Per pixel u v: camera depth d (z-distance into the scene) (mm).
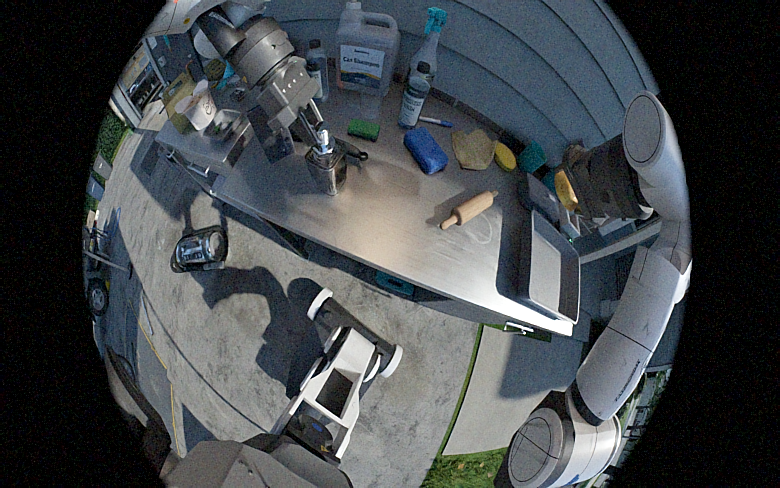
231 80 443
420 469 890
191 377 737
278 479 83
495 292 416
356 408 391
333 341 560
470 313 841
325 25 397
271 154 379
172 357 710
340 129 463
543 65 281
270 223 625
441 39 374
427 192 452
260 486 58
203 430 601
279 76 172
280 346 1016
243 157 398
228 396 808
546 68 282
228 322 969
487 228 458
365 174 437
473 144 526
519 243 467
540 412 93
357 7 278
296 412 657
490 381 1151
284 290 1114
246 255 1116
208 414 687
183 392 651
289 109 199
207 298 966
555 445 52
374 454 901
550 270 468
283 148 389
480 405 1088
